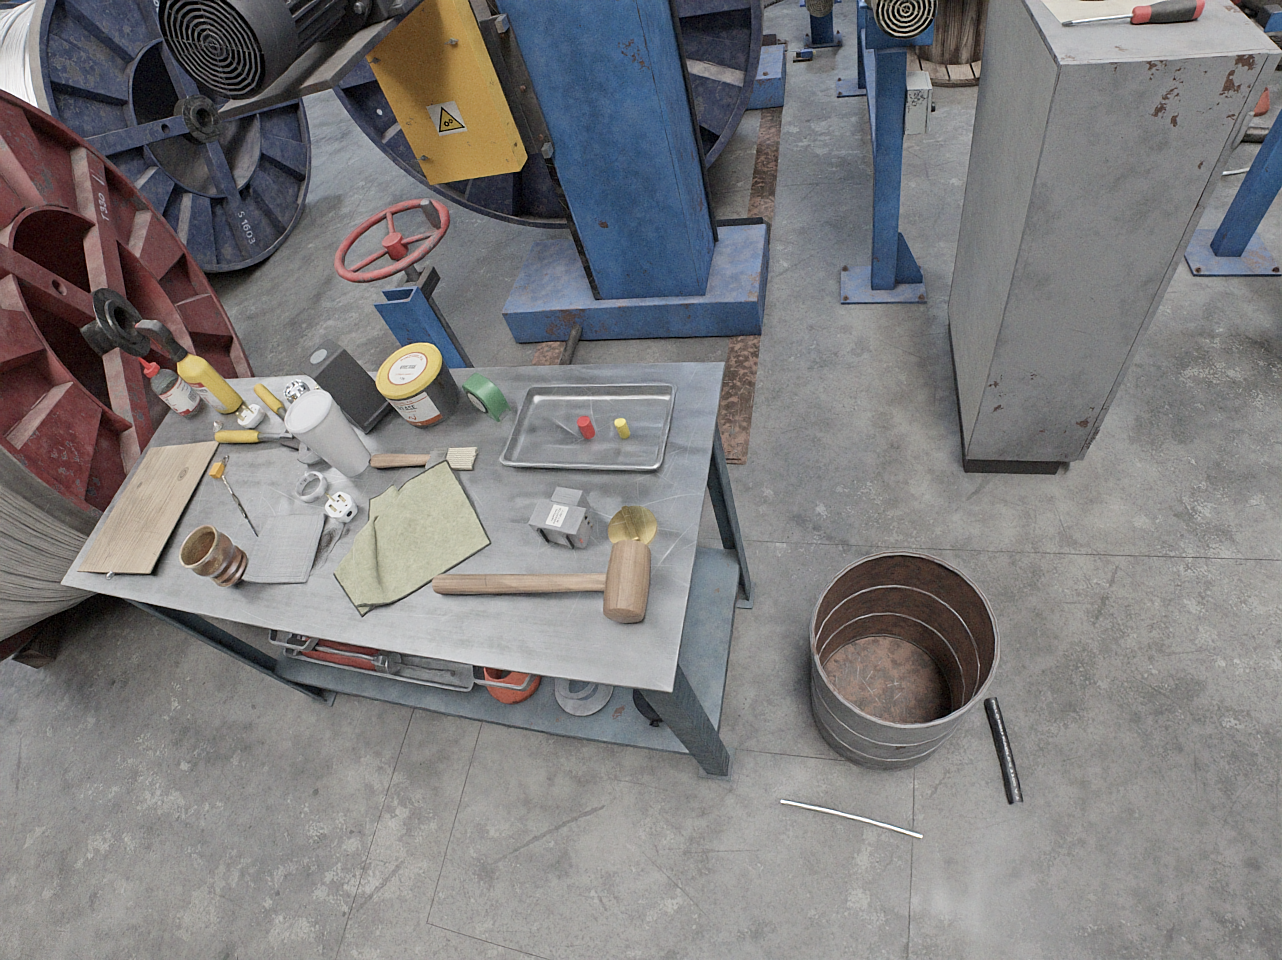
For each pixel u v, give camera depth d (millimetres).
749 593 1733
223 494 1199
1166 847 1183
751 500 1920
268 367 2905
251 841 1634
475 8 1690
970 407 1688
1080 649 1459
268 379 1380
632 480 997
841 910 1277
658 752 1567
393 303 1392
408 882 1498
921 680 1513
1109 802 1260
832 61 3405
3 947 1585
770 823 1415
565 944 1352
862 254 2421
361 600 958
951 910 1225
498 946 1374
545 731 1442
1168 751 1282
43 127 1874
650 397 1079
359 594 963
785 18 3895
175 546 1150
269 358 2947
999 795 1329
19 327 1431
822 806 1411
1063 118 960
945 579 1246
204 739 1852
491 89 1592
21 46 2403
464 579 924
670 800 1494
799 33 3713
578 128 1780
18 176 1650
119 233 2132
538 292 2441
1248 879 1115
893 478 1852
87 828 1752
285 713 1848
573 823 1509
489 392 1094
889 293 2257
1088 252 1149
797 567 1767
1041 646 1489
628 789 1530
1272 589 1408
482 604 931
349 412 1157
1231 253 1996
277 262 3500
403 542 1008
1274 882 1101
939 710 1463
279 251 3575
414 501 1039
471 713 1499
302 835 1618
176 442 1338
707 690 1413
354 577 1004
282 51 1016
